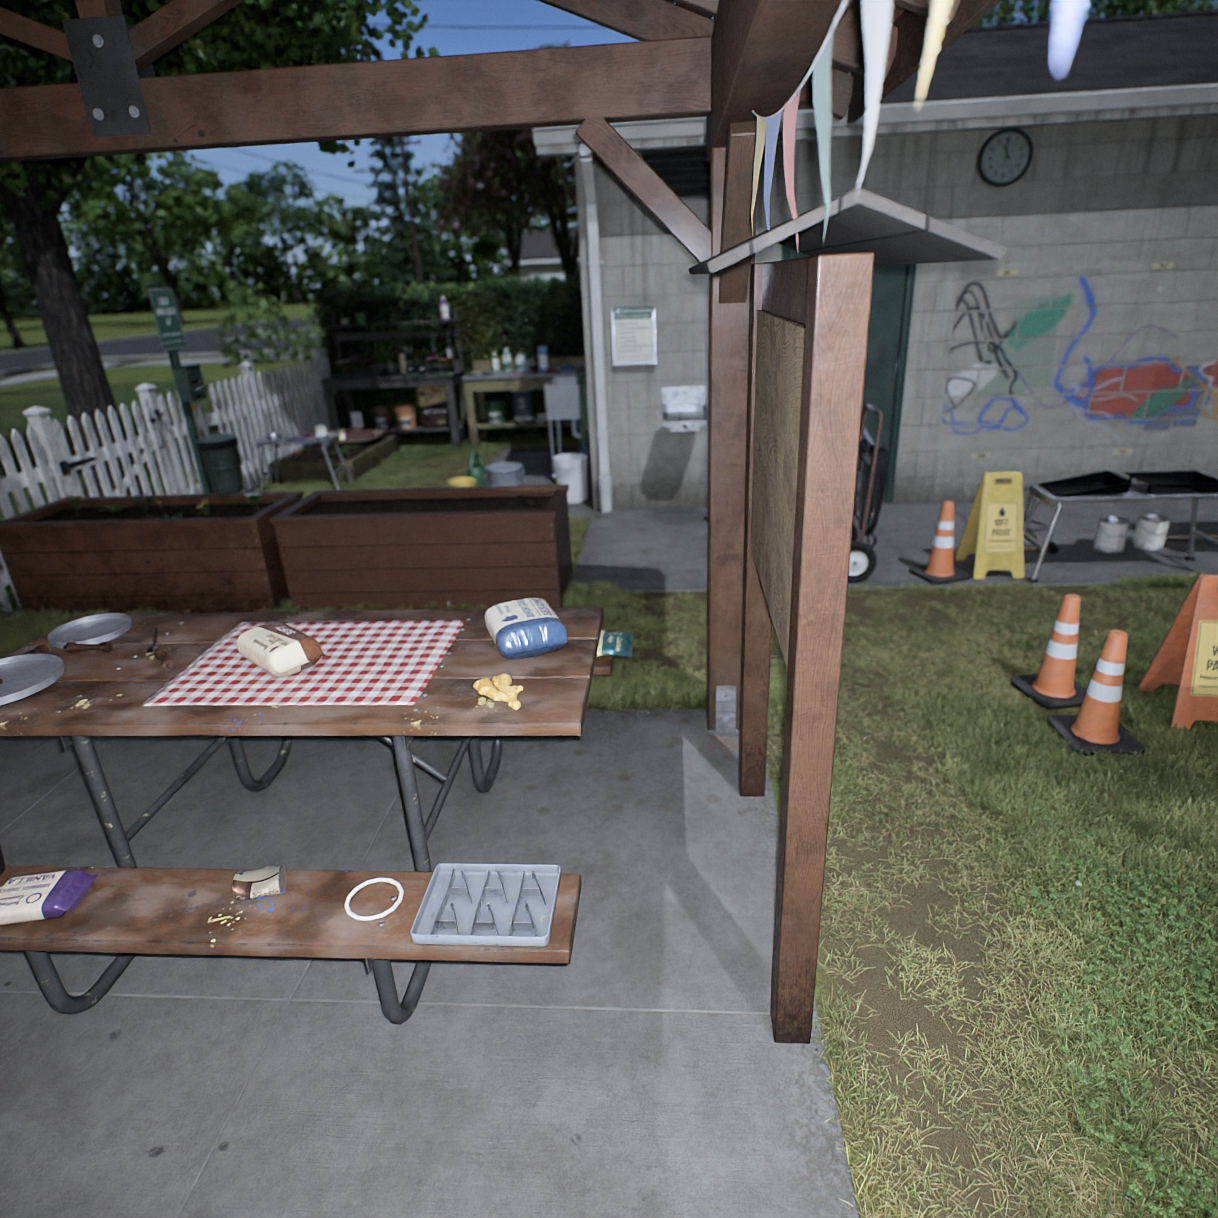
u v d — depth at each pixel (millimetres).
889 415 5955
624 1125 1745
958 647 3846
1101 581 4524
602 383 5931
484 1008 2044
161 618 2628
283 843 2693
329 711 1995
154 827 2807
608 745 3167
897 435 5994
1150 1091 1752
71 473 5230
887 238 1361
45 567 4595
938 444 6003
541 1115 1775
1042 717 3224
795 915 1748
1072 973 2072
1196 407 5765
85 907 1821
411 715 1958
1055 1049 1865
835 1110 1755
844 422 1316
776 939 1839
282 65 5828
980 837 2576
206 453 6152
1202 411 5777
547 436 9270
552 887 1809
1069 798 2689
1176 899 2292
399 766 2017
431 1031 1988
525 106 2389
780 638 1788
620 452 6195
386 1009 1887
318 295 8983
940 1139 1695
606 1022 1989
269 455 7818
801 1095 1791
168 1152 1735
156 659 2330
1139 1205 1540
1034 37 5882
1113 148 5167
